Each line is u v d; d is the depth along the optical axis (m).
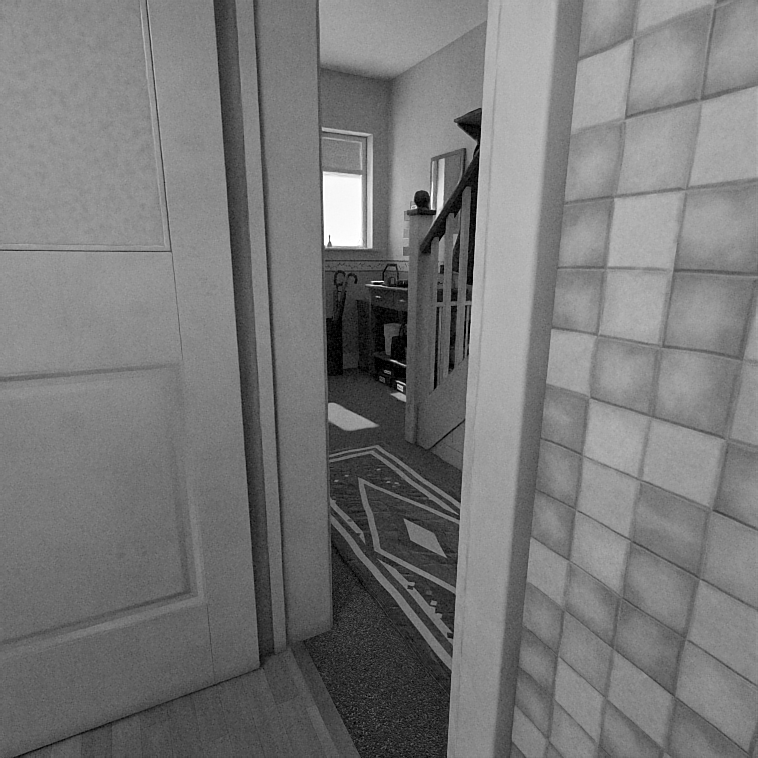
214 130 0.882
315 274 1.077
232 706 1.101
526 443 0.284
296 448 1.152
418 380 2.558
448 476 2.262
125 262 0.867
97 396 0.900
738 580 0.200
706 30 0.188
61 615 0.961
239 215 0.973
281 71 0.950
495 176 0.271
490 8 0.271
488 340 0.293
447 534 1.778
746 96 0.179
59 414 0.879
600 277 0.241
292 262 1.046
